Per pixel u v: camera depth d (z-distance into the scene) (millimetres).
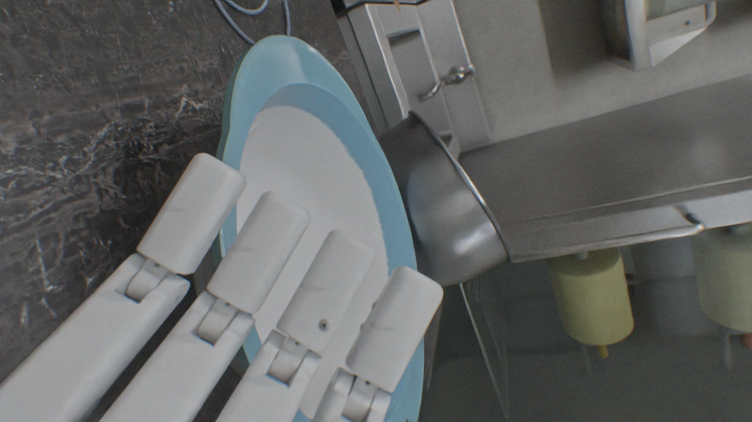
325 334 97
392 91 757
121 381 199
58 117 200
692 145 820
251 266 98
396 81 772
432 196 399
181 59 285
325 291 98
